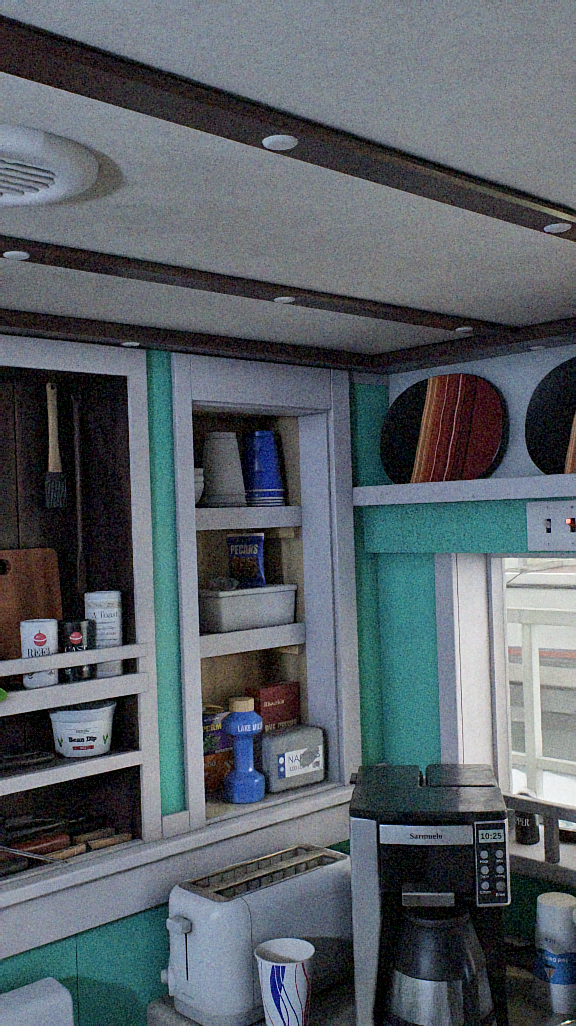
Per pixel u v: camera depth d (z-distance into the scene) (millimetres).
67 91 736
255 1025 1565
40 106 760
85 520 1759
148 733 1660
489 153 892
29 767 1562
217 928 1534
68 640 1592
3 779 1488
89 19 632
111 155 866
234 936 1535
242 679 2065
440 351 1859
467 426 1935
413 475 2004
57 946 1548
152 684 1668
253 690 1982
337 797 1914
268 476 2003
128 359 1653
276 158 886
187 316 1553
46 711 1706
